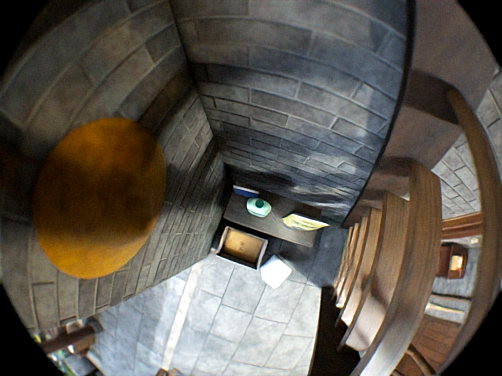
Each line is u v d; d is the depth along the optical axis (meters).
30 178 0.081
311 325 1.272
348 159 0.585
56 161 0.129
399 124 0.261
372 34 0.163
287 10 0.192
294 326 1.280
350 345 0.324
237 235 1.616
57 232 0.132
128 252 0.352
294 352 1.134
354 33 0.182
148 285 0.535
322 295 1.131
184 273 1.487
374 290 0.405
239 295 1.425
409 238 0.260
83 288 0.190
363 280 0.625
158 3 0.171
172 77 0.368
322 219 1.696
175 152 0.541
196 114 0.576
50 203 0.120
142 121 0.332
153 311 1.283
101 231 0.218
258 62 0.344
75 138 0.159
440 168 0.325
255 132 0.667
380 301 0.384
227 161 1.123
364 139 0.444
